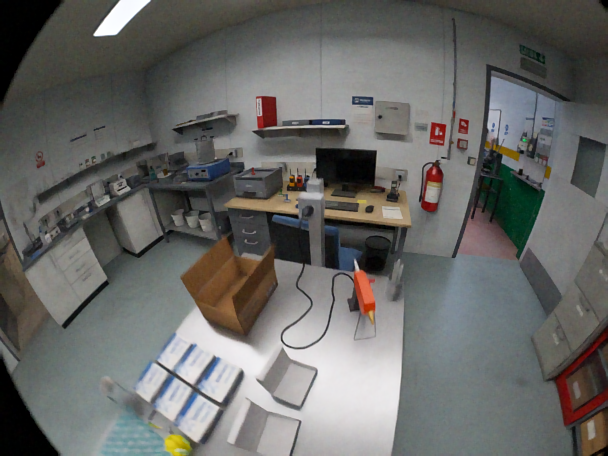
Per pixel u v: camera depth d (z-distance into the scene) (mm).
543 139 1713
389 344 590
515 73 1168
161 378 393
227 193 2674
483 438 658
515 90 2146
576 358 641
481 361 1169
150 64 1792
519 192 2425
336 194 1940
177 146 2501
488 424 732
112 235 2103
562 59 797
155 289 1776
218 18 1286
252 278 610
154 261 2181
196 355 490
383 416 395
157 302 1631
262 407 379
